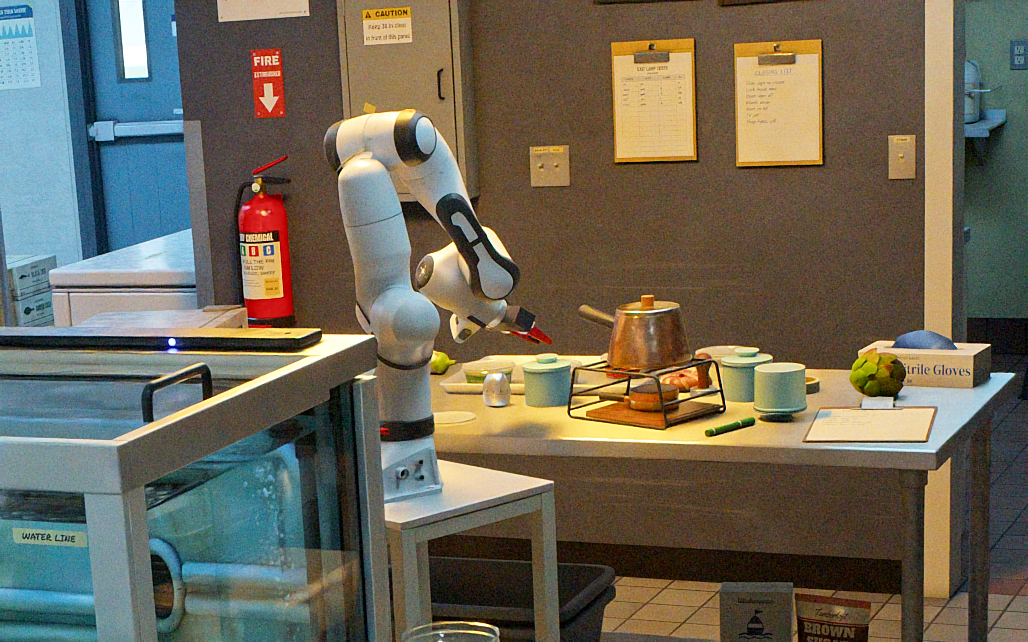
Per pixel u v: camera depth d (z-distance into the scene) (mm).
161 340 2825
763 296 6367
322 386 2675
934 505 6279
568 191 6566
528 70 6522
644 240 6494
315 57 6843
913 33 5965
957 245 6113
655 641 5389
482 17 6546
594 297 6617
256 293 6979
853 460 4374
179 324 6604
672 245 6457
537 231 6647
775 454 4448
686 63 6272
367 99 6693
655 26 6303
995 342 9454
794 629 6194
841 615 4829
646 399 4735
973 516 4933
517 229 6677
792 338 6359
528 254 6682
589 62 6426
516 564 5399
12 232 11758
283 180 6893
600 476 6766
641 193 6459
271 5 6863
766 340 6398
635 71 6350
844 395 4817
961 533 6930
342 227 6958
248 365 2739
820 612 4859
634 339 4687
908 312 6178
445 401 5112
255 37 6923
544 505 4444
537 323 6729
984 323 9454
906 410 4608
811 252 6265
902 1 5956
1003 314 9407
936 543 6306
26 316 11265
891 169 6088
